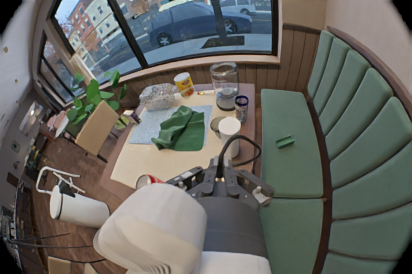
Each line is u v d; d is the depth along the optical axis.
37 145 3.186
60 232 0.914
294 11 0.534
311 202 0.466
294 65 0.946
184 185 0.147
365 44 0.189
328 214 0.435
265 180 0.601
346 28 0.278
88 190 1.335
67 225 1.011
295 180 0.552
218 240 0.053
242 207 0.079
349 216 0.236
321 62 0.521
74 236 0.901
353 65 0.251
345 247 0.169
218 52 1.225
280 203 0.516
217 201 0.082
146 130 0.558
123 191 0.417
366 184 0.196
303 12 0.503
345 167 0.348
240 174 0.163
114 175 0.466
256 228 0.067
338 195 0.353
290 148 0.652
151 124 0.572
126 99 2.034
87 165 1.625
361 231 0.134
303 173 0.557
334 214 0.335
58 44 0.875
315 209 0.437
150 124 0.574
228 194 0.116
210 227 0.062
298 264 0.308
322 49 0.468
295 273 0.282
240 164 0.379
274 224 0.469
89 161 1.663
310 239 0.362
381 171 0.135
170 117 0.527
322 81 0.557
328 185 0.523
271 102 0.867
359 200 0.210
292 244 0.383
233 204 0.080
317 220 0.402
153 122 0.576
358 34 0.206
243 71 1.196
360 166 0.250
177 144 0.474
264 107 0.861
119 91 1.872
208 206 0.078
